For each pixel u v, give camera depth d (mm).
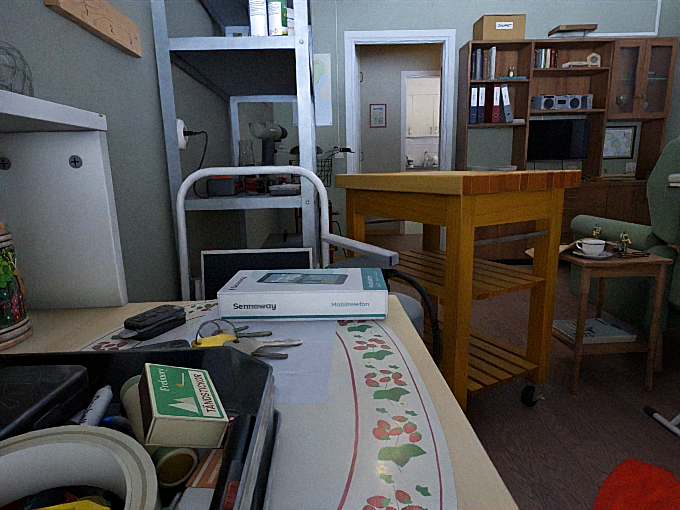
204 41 1105
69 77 747
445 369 1390
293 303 436
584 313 1625
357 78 4835
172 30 1280
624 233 1672
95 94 832
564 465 1306
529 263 3899
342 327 424
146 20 1089
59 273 504
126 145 957
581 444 1401
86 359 276
